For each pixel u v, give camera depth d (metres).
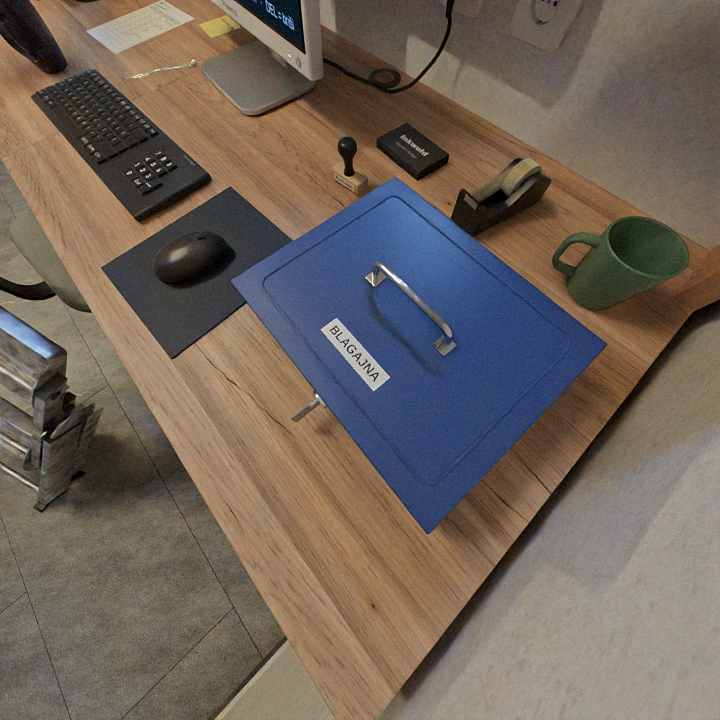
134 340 0.383
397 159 0.489
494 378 0.266
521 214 0.457
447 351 0.273
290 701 0.487
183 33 0.687
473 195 0.433
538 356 0.273
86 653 0.825
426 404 0.257
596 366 0.360
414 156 0.488
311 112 0.564
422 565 0.286
